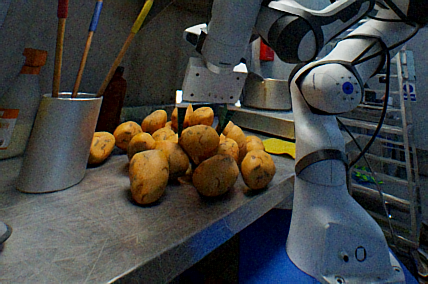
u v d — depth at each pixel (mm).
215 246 374
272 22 426
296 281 429
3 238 282
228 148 543
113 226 346
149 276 289
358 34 611
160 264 302
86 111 471
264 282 421
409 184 1644
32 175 415
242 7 415
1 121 540
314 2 2608
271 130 931
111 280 260
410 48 3836
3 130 537
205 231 362
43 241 306
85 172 504
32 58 598
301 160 524
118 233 332
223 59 444
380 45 595
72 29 801
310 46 398
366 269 452
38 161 421
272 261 471
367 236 467
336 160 508
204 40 456
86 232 329
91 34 603
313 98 519
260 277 431
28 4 718
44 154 425
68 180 437
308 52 402
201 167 463
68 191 426
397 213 2269
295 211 512
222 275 701
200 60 491
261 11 460
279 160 682
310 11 428
